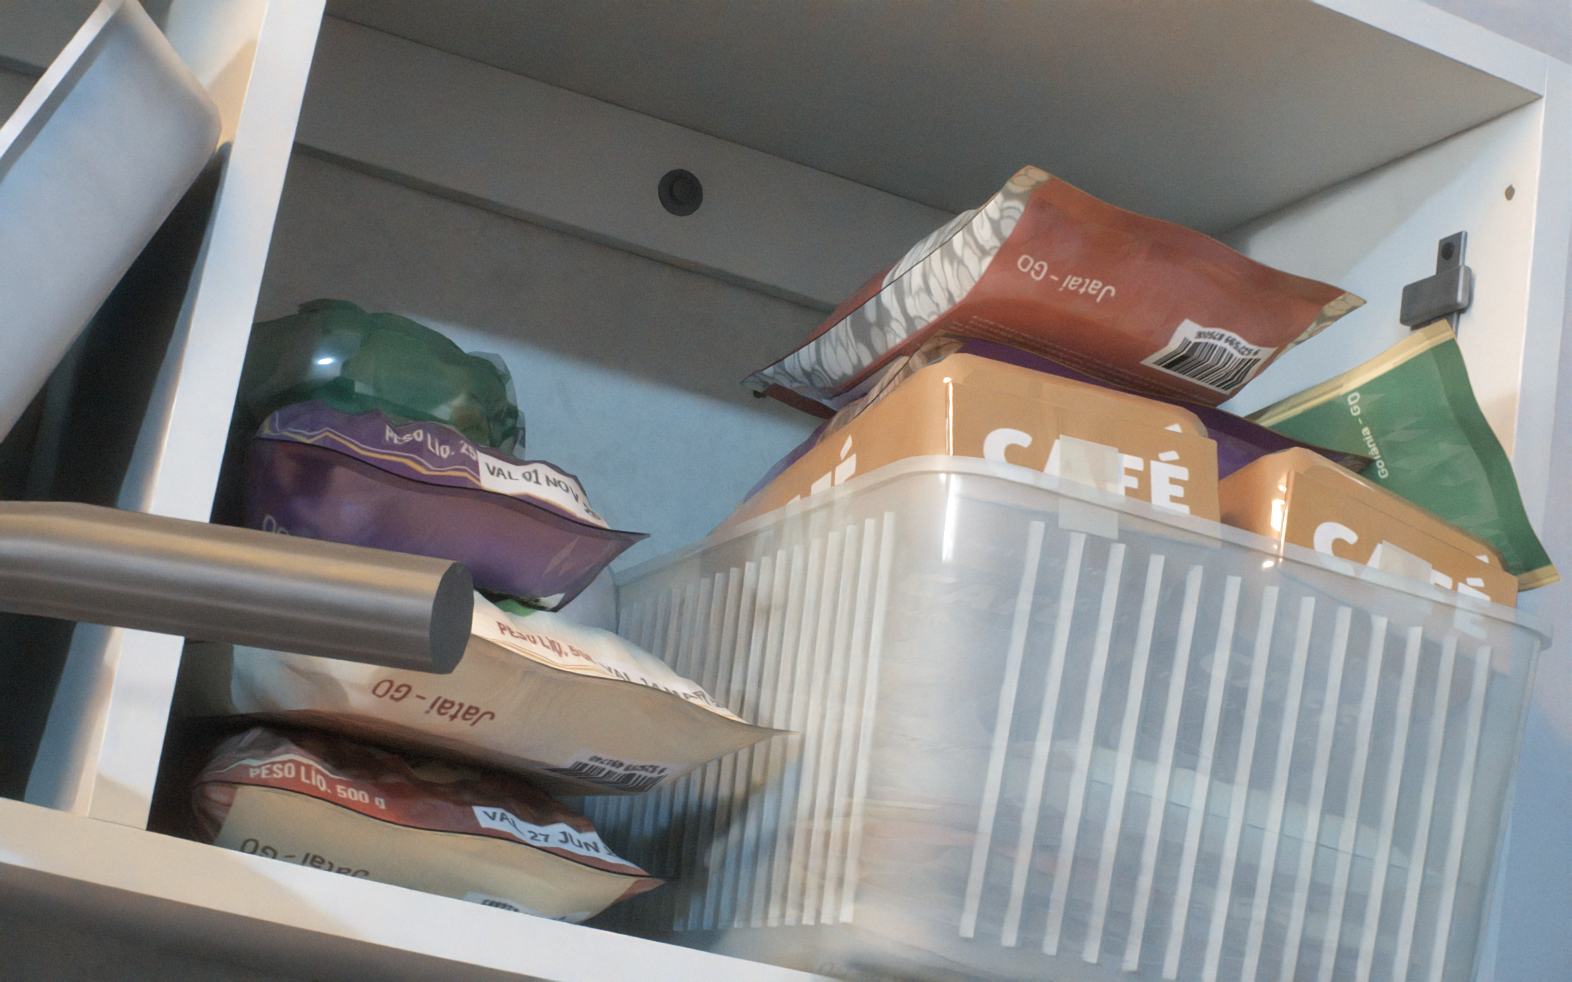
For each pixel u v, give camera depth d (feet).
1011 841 2.429
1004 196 2.680
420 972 2.551
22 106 2.130
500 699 2.368
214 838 2.398
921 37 3.057
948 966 2.357
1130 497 2.454
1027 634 2.656
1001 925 2.342
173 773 2.529
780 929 2.736
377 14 3.243
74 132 2.171
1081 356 2.856
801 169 3.496
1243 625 2.581
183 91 2.242
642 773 2.494
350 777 2.435
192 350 2.259
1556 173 2.899
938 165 3.425
